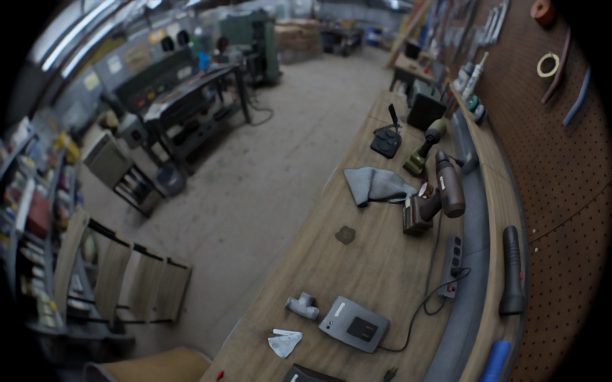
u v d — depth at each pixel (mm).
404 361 283
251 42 2157
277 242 1403
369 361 300
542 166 154
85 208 1418
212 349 867
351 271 450
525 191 215
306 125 2237
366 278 437
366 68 3820
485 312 145
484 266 310
